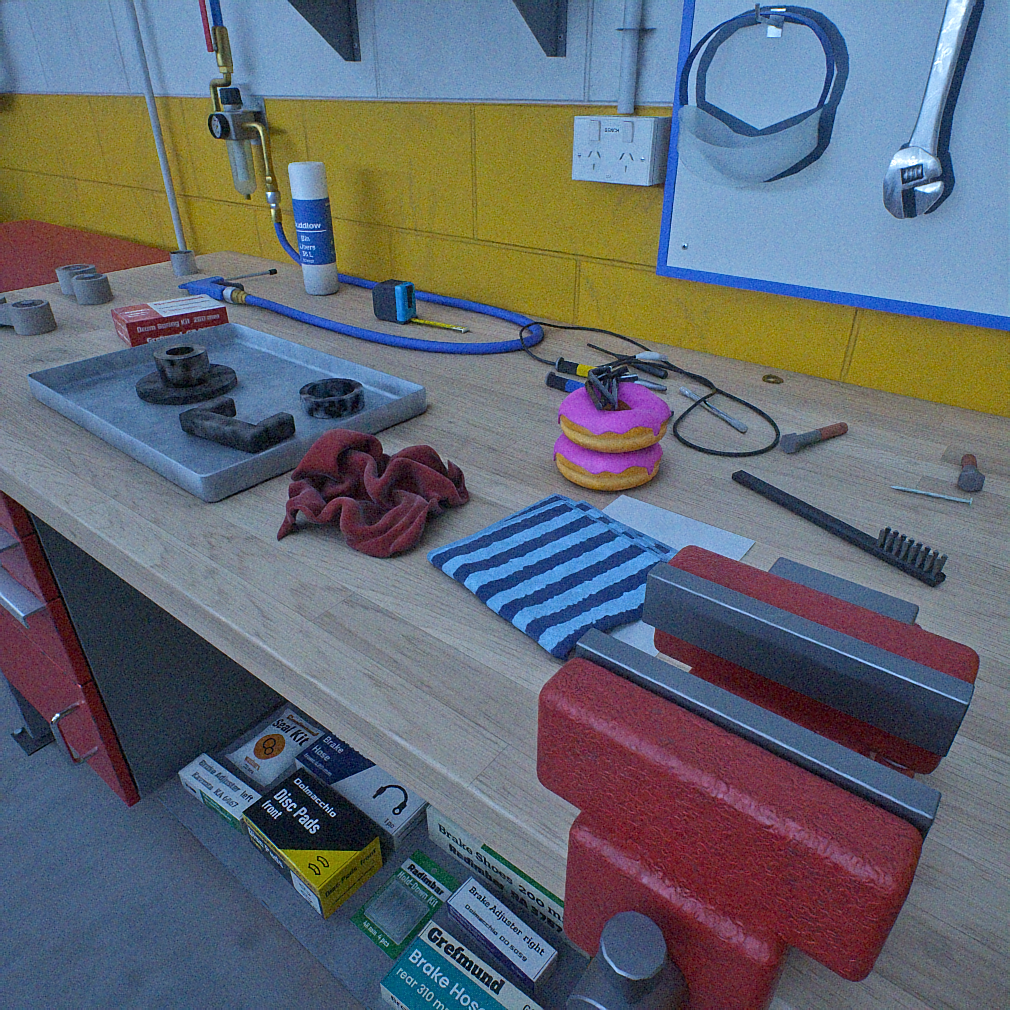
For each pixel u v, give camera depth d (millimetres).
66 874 1298
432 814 1102
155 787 1212
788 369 945
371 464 637
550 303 1137
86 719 1112
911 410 829
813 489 672
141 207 1776
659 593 317
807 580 371
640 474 658
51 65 1770
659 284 1010
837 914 212
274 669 492
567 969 976
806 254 859
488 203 1134
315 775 1206
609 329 1089
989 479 687
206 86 1441
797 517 630
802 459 725
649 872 251
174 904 1250
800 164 824
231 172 1502
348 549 590
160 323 1028
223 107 1344
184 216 1675
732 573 319
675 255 960
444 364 969
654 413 641
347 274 1405
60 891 1271
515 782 395
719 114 856
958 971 311
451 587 546
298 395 869
